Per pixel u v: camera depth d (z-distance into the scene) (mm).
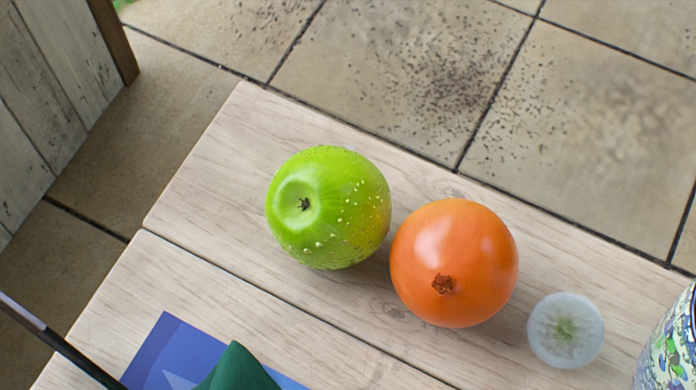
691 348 379
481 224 478
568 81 1565
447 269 466
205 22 1658
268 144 593
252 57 1614
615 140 1502
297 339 526
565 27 1627
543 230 555
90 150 1529
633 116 1524
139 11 1677
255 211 569
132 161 1515
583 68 1577
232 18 1660
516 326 525
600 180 1466
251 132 598
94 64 1458
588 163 1482
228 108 608
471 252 468
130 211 1468
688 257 1393
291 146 591
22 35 1248
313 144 592
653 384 435
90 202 1479
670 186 1455
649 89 1551
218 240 559
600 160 1484
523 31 1623
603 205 1443
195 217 568
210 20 1660
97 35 1429
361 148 589
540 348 497
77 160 1520
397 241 495
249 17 1660
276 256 553
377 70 1590
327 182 478
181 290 544
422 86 1570
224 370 494
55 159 1470
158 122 1552
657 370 425
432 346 521
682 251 1398
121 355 525
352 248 494
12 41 1233
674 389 409
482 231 475
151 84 1593
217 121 603
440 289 464
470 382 510
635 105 1535
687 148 1490
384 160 584
